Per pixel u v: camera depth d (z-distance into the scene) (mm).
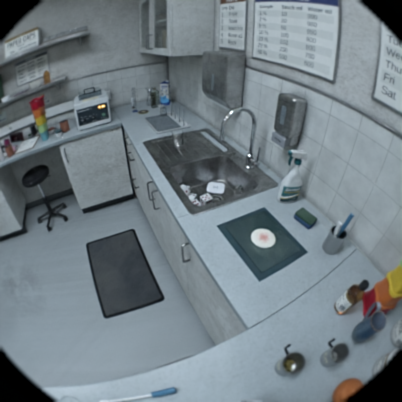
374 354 438
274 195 1098
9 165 1807
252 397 421
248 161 1245
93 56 1713
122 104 2175
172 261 1527
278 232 911
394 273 496
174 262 1470
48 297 1446
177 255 1307
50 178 2210
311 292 690
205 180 1431
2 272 1513
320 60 719
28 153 1497
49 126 1888
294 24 732
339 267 760
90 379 990
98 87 1935
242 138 1428
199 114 1856
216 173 1442
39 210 2236
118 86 2033
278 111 947
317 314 620
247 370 496
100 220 2171
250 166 1263
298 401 383
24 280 1516
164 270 1774
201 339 1333
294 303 664
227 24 1119
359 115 663
